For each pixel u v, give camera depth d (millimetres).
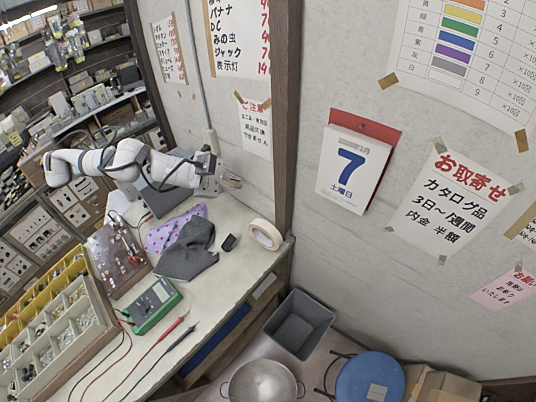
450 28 130
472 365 381
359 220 409
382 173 307
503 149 157
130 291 477
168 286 464
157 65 569
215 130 566
